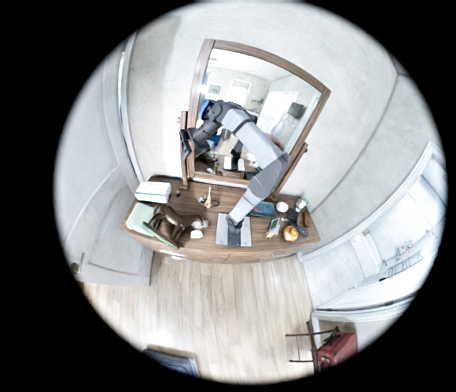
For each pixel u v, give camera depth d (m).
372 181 0.566
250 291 0.871
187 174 0.633
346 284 0.984
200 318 0.479
